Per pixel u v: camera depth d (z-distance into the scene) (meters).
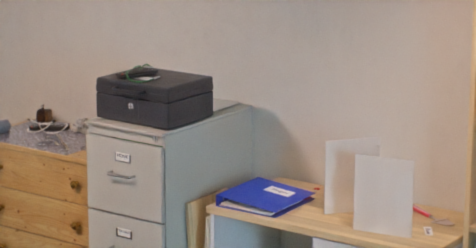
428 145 4.956
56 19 5.938
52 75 6.020
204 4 5.438
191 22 5.496
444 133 4.906
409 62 4.934
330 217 4.840
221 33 5.416
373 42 5.008
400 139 5.021
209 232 5.021
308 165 5.292
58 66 5.988
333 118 5.179
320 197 5.084
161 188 4.957
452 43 4.816
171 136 4.955
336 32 5.094
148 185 4.991
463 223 4.775
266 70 5.321
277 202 4.925
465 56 4.795
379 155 4.889
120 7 5.705
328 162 4.833
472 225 4.593
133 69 5.260
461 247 4.653
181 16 5.520
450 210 4.926
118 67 5.779
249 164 5.416
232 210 4.921
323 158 5.243
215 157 5.210
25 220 5.672
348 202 4.895
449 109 4.875
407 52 4.931
